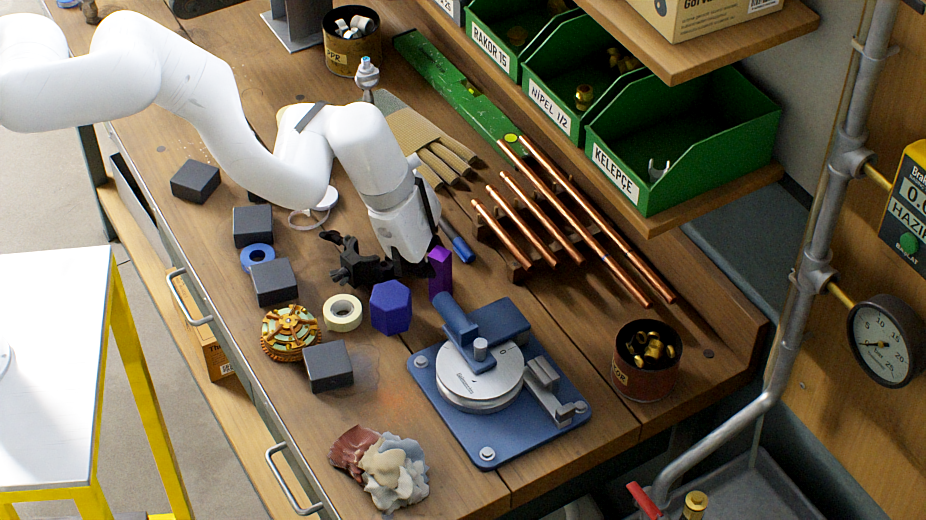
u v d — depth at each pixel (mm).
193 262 1822
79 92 1312
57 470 1562
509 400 1623
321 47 2187
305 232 1866
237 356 1734
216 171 1916
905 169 1170
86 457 1577
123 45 1321
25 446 1587
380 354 1703
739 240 1634
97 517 1619
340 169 1963
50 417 1621
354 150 1477
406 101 2081
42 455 1578
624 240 1857
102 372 1714
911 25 1147
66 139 3378
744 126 1398
